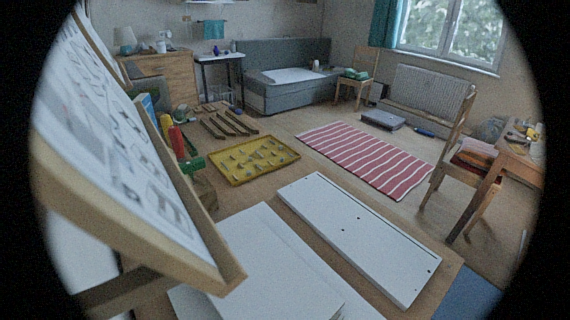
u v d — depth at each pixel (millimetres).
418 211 1647
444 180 1983
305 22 3846
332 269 435
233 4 2976
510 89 2219
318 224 535
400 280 418
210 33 2776
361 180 1944
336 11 3750
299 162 780
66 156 75
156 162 242
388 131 2790
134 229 91
